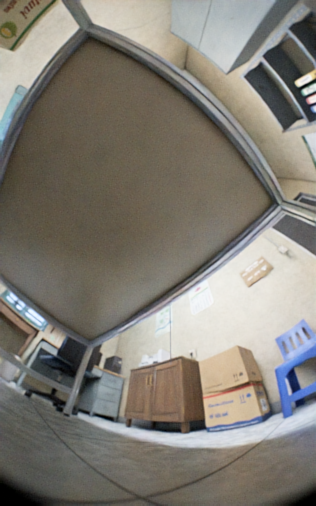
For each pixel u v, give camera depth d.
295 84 0.618
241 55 0.672
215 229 0.618
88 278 0.750
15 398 0.253
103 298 0.813
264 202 0.559
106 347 2.428
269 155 2.170
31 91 0.303
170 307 2.427
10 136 0.380
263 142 2.028
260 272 1.544
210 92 1.901
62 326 0.996
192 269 0.706
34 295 0.867
